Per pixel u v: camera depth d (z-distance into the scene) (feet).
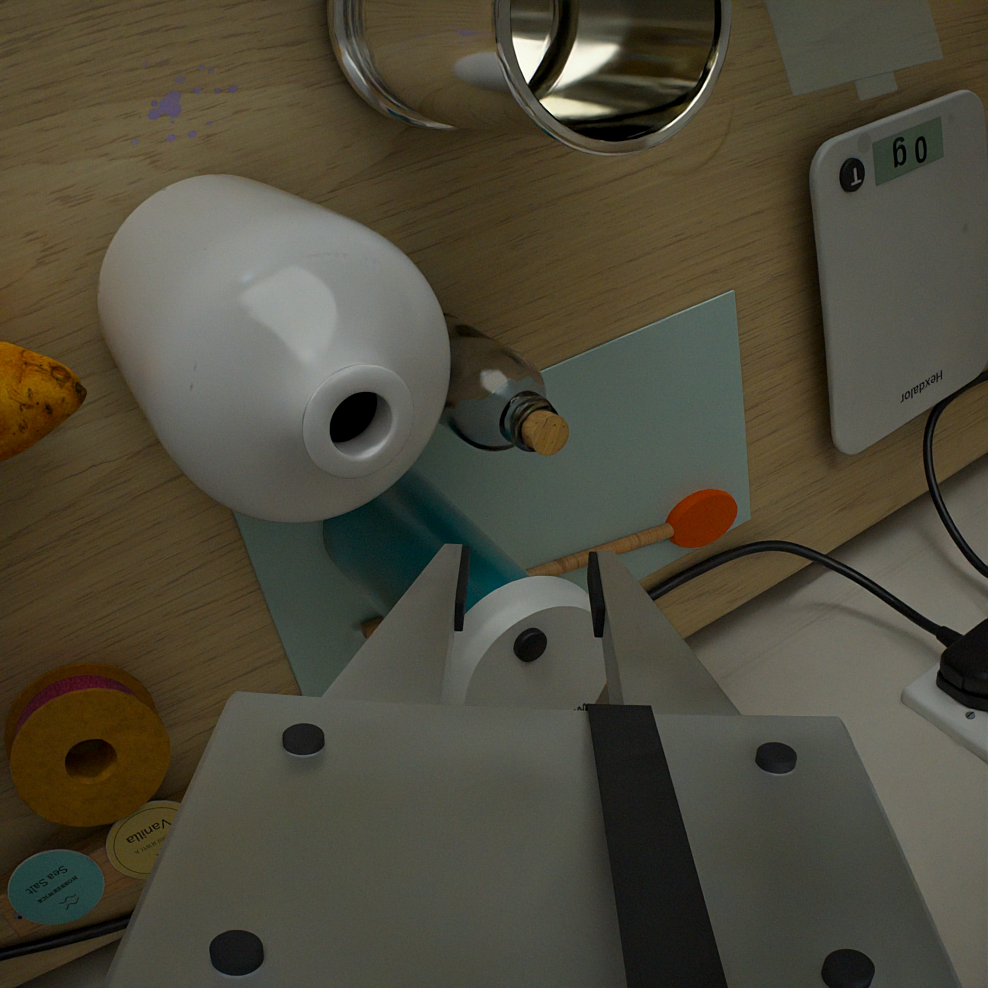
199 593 1.468
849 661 1.979
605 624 0.785
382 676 0.664
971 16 1.771
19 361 1.089
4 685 1.364
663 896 0.365
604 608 0.791
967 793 1.655
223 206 1.045
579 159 1.492
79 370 1.257
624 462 1.761
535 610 1.168
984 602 2.028
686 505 1.847
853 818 0.446
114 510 1.354
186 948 0.358
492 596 1.184
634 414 1.730
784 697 1.938
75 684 1.389
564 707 1.254
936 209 1.833
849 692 1.912
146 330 0.979
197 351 0.916
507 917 0.386
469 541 1.334
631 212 1.574
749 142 1.631
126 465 1.339
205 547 1.445
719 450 1.863
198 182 1.184
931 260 1.880
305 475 0.985
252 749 0.483
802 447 1.982
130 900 1.618
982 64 1.835
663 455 1.799
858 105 1.716
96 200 1.183
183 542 1.425
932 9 1.715
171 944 0.359
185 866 0.401
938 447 2.221
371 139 1.327
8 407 1.073
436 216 1.419
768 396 1.880
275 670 1.585
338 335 0.936
